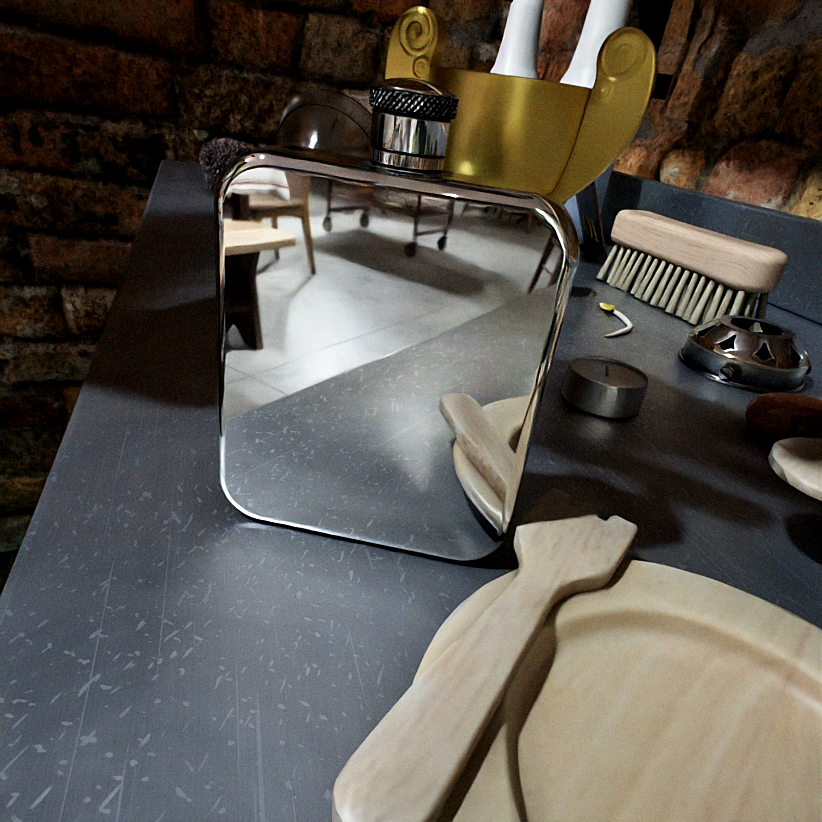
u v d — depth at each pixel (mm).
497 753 123
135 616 155
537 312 149
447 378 160
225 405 174
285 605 164
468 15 958
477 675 131
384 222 145
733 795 131
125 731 130
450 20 956
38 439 1076
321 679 146
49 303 974
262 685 143
